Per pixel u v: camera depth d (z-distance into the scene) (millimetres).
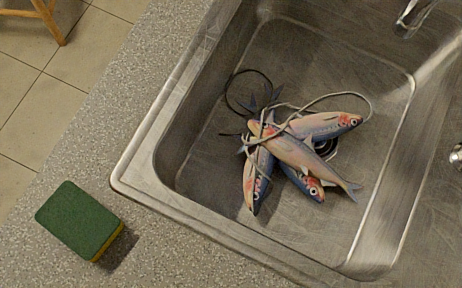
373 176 817
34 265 580
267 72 875
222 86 847
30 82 1636
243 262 593
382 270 615
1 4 1735
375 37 855
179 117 677
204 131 830
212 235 599
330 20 871
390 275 594
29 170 1531
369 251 704
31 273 577
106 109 654
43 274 577
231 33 750
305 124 786
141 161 629
